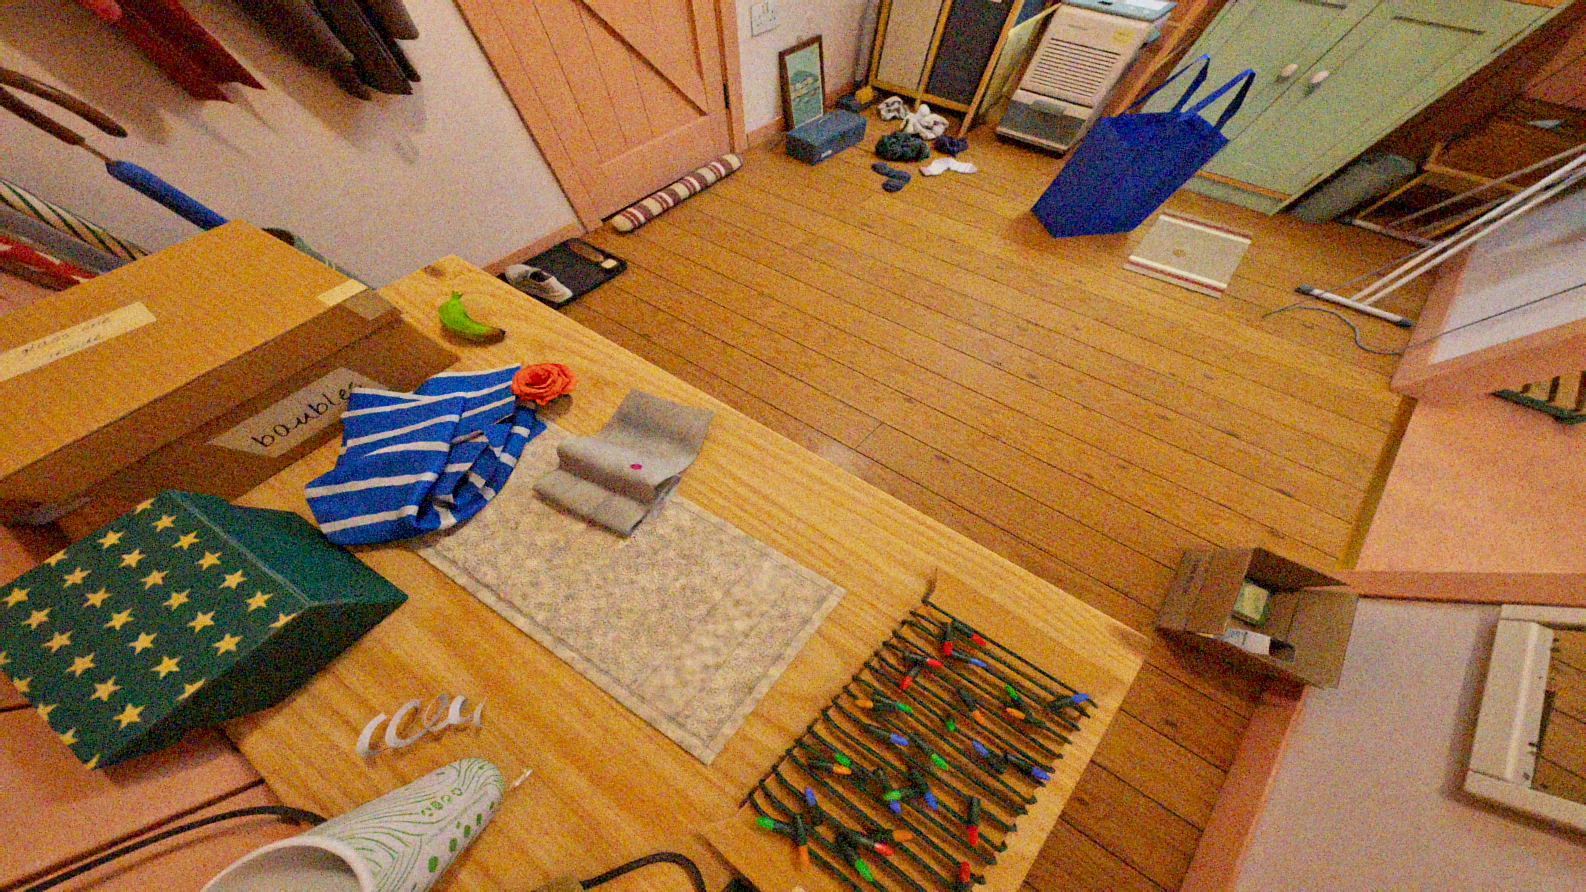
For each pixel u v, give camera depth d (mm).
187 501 278
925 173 1801
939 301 1472
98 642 235
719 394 1286
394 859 186
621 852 253
